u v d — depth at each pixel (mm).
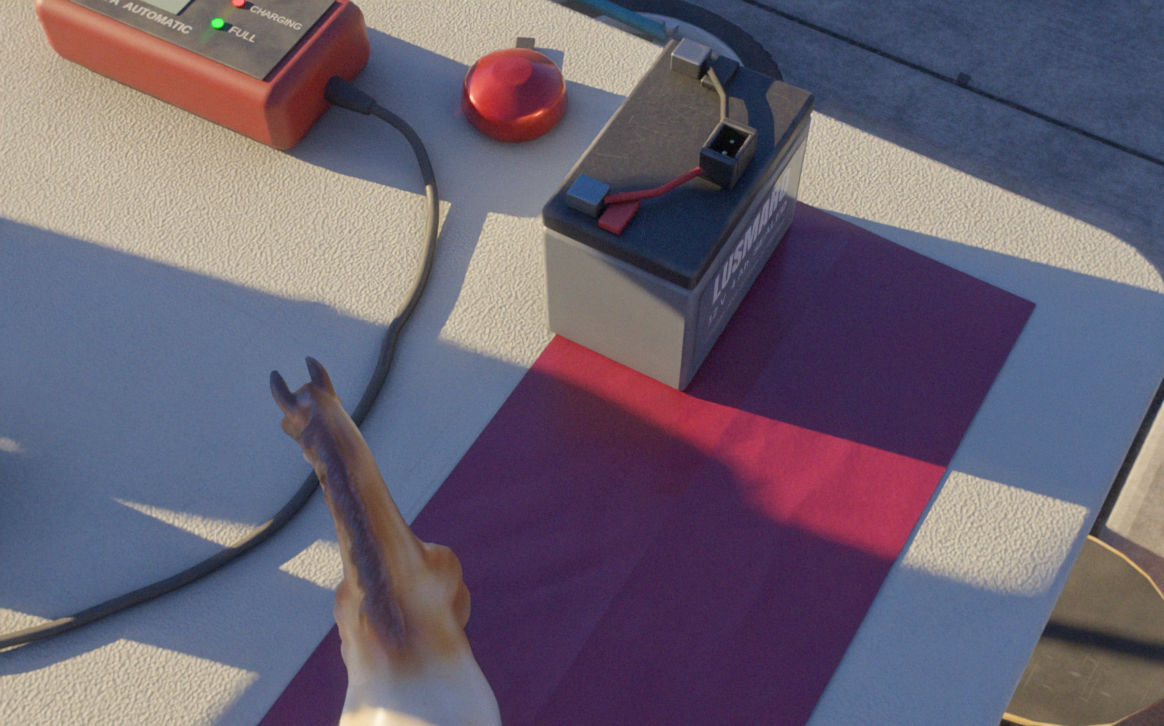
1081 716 1193
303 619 569
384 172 698
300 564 582
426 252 663
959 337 640
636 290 580
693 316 578
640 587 574
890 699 548
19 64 741
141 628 567
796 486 599
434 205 677
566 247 583
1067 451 608
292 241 675
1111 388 625
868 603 569
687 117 599
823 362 633
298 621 568
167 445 614
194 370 635
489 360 636
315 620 568
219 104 692
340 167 700
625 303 592
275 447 613
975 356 634
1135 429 616
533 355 638
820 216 679
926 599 571
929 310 648
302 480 604
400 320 643
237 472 606
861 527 588
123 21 696
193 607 572
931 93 1737
